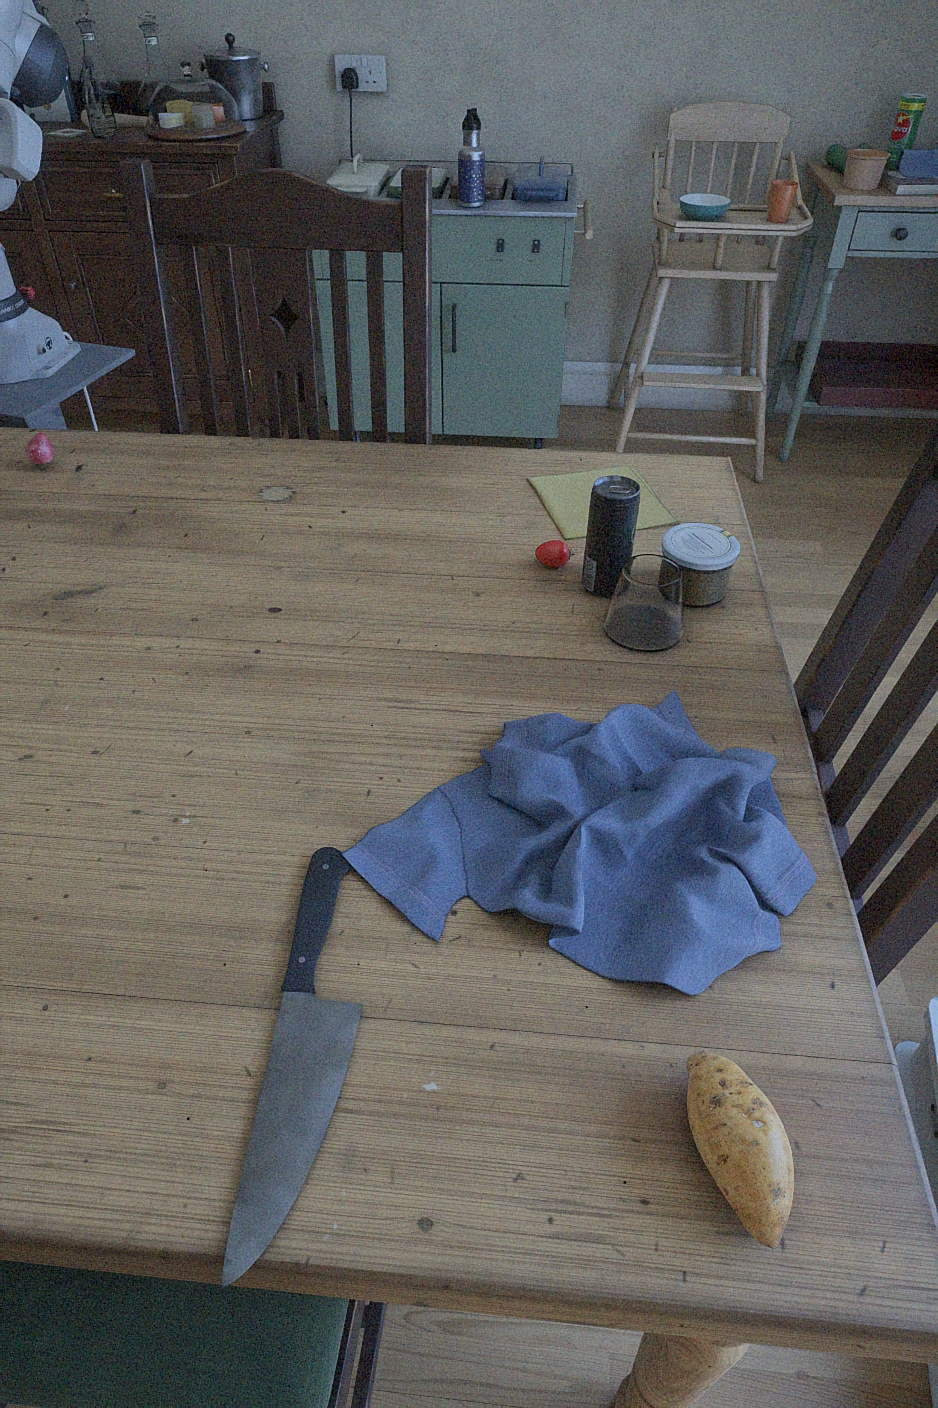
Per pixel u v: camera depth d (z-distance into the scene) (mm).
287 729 877
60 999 664
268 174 1183
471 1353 1136
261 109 2610
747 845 720
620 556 1001
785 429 3084
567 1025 647
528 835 770
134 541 1133
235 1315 760
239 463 1287
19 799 811
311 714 893
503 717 889
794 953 690
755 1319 515
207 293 2650
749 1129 543
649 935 682
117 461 1293
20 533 1148
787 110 2500
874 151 2425
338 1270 533
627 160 2734
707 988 668
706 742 862
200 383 1350
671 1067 624
